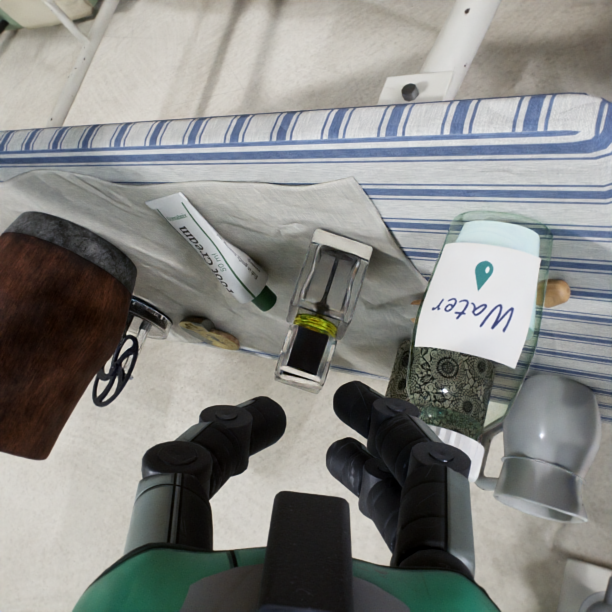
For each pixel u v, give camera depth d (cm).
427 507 16.2
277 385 81.0
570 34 84.9
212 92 116.6
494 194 29.3
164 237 48.2
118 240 52.4
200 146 34.8
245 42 119.1
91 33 105.2
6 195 51.5
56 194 47.7
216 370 86.7
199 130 35.1
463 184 29.4
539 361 45.3
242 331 64.4
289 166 33.2
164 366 91.4
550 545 59.0
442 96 30.8
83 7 137.1
